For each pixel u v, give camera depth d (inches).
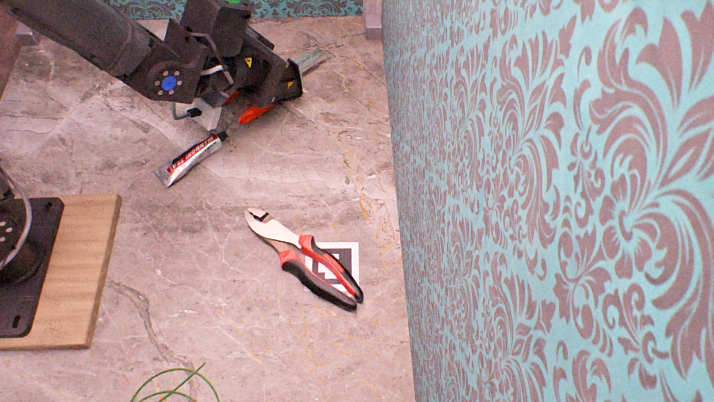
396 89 28.48
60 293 26.23
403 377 25.04
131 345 25.66
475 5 12.09
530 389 9.22
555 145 7.87
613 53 6.15
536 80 8.54
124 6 36.23
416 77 21.28
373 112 33.22
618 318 6.21
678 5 4.97
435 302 18.39
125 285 27.21
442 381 17.50
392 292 27.18
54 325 25.41
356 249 28.39
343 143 31.97
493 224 11.16
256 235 28.75
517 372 9.89
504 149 10.28
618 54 6.04
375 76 34.77
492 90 10.96
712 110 4.56
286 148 31.73
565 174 7.55
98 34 20.73
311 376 25.01
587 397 7.06
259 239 28.63
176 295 26.97
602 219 6.52
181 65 24.07
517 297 9.77
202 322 26.27
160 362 25.26
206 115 29.19
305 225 29.10
